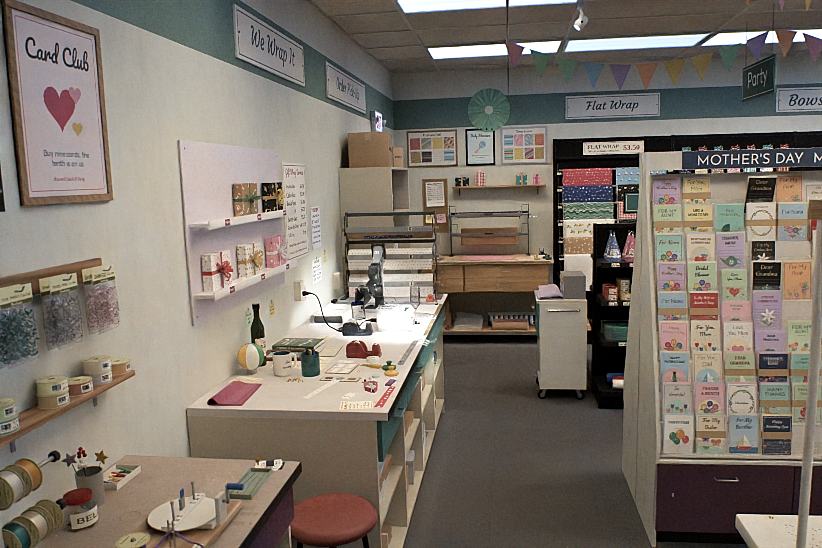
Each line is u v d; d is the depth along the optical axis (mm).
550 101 7099
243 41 3125
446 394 5462
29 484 1398
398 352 3291
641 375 3363
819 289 1470
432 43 5713
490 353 6689
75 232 1908
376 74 6414
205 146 2725
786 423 2968
